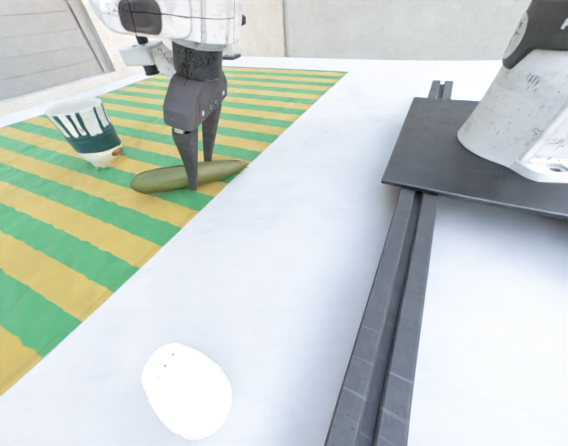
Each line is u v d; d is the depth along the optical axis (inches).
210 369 6.41
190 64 10.42
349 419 5.86
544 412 7.04
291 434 7.00
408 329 7.19
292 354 8.48
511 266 10.23
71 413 7.81
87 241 13.12
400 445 5.50
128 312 10.05
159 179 14.40
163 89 32.20
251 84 30.73
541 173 10.79
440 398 7.33
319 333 8.91
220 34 9.45
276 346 8.70
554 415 6.99
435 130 15.01
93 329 9.66
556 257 10.39
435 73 28.46
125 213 14.55
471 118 13.42
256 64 38.09
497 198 10.42
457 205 12.97
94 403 7.93
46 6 34.15
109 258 12.15
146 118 25.25
